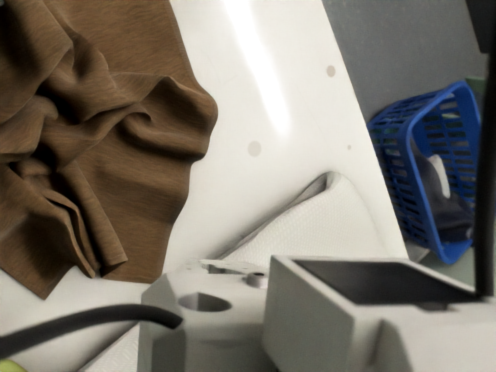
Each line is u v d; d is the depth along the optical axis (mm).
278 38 327
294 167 347
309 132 350
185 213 308
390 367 63
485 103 62
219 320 102
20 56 237
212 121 295
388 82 1766
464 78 2000
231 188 323
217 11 302
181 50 292
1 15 236
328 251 350
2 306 258
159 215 296
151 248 298
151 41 281
